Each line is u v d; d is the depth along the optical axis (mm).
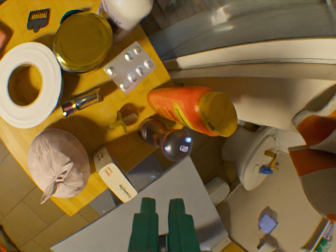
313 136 202
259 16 790
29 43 233
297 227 985
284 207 1223
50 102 275
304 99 199
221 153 1651
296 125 230
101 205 1208
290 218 1098
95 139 375
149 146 435
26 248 920
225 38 607
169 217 115
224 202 1668
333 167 151
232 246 1178
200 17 1279
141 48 387
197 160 1546
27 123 258
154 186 463
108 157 314
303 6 587
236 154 1459
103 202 1213
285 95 228
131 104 400
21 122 251
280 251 912
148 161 1326
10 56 218
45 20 271
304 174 170
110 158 309
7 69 220
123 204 431
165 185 477
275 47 239
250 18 853
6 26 229
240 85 302
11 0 214
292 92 213
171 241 92
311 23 316
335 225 732
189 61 469
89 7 315
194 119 260
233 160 1493
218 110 231
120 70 376
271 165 1321
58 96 281
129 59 376
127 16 208
